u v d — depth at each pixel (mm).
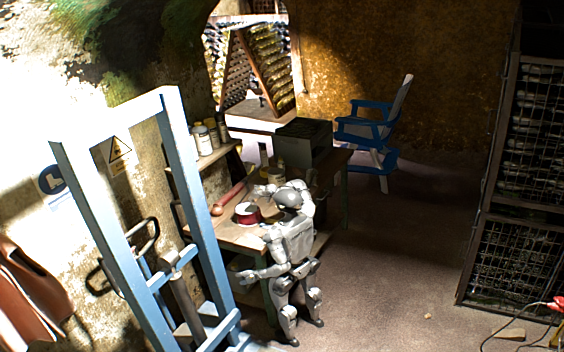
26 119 1532
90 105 1791
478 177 4393
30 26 1241
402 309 2903
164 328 1947
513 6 3623
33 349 1752
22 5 1088
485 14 3785
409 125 4904
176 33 2109
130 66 1931
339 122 3978
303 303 3040
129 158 2061
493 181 2209
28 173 1592
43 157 1640
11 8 1072
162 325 1929
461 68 4222
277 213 2611
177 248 2572
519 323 2661
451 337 2636
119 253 1599
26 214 1620
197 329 2269
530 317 2640
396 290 3074
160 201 2340
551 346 2433
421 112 4738
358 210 4033
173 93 1667
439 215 3855
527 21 2804
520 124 2009
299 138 2955
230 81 6162
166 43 2080
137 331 2387
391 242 3574
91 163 1393
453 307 2866
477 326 2690
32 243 1671
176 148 1775
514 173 2213
